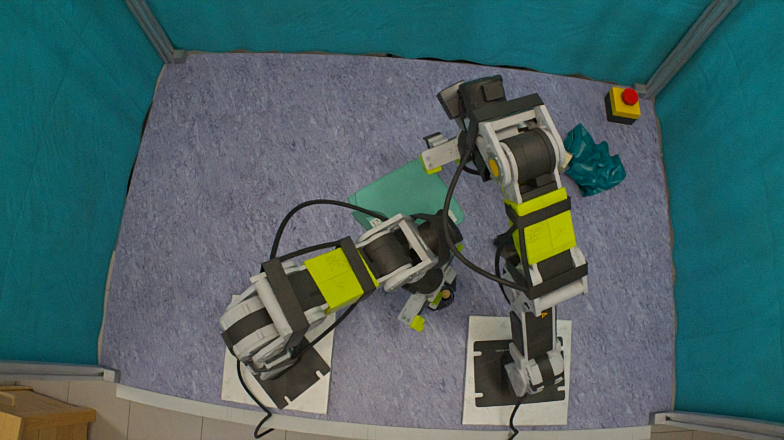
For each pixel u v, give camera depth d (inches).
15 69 22.70
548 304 22.28
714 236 31.29
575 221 38.43
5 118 22.44
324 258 22.98
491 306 36.46
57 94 27.23
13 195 23.91
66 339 30.49
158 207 38.55
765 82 25.08
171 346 35.29
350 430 33.88
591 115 41.31
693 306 33.50
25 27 22.80
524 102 20.92
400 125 40.72
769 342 23.70
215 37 40.56
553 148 20.04
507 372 31.84
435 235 27.00
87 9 28.56
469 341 35.19
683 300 35.06
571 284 22.60
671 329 35.80
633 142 40.62
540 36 37.88
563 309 36.38
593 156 38.68
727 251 29.64
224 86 41.89
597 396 34.38
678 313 35.78
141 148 40.15
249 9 36.88
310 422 34.01
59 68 26.79
